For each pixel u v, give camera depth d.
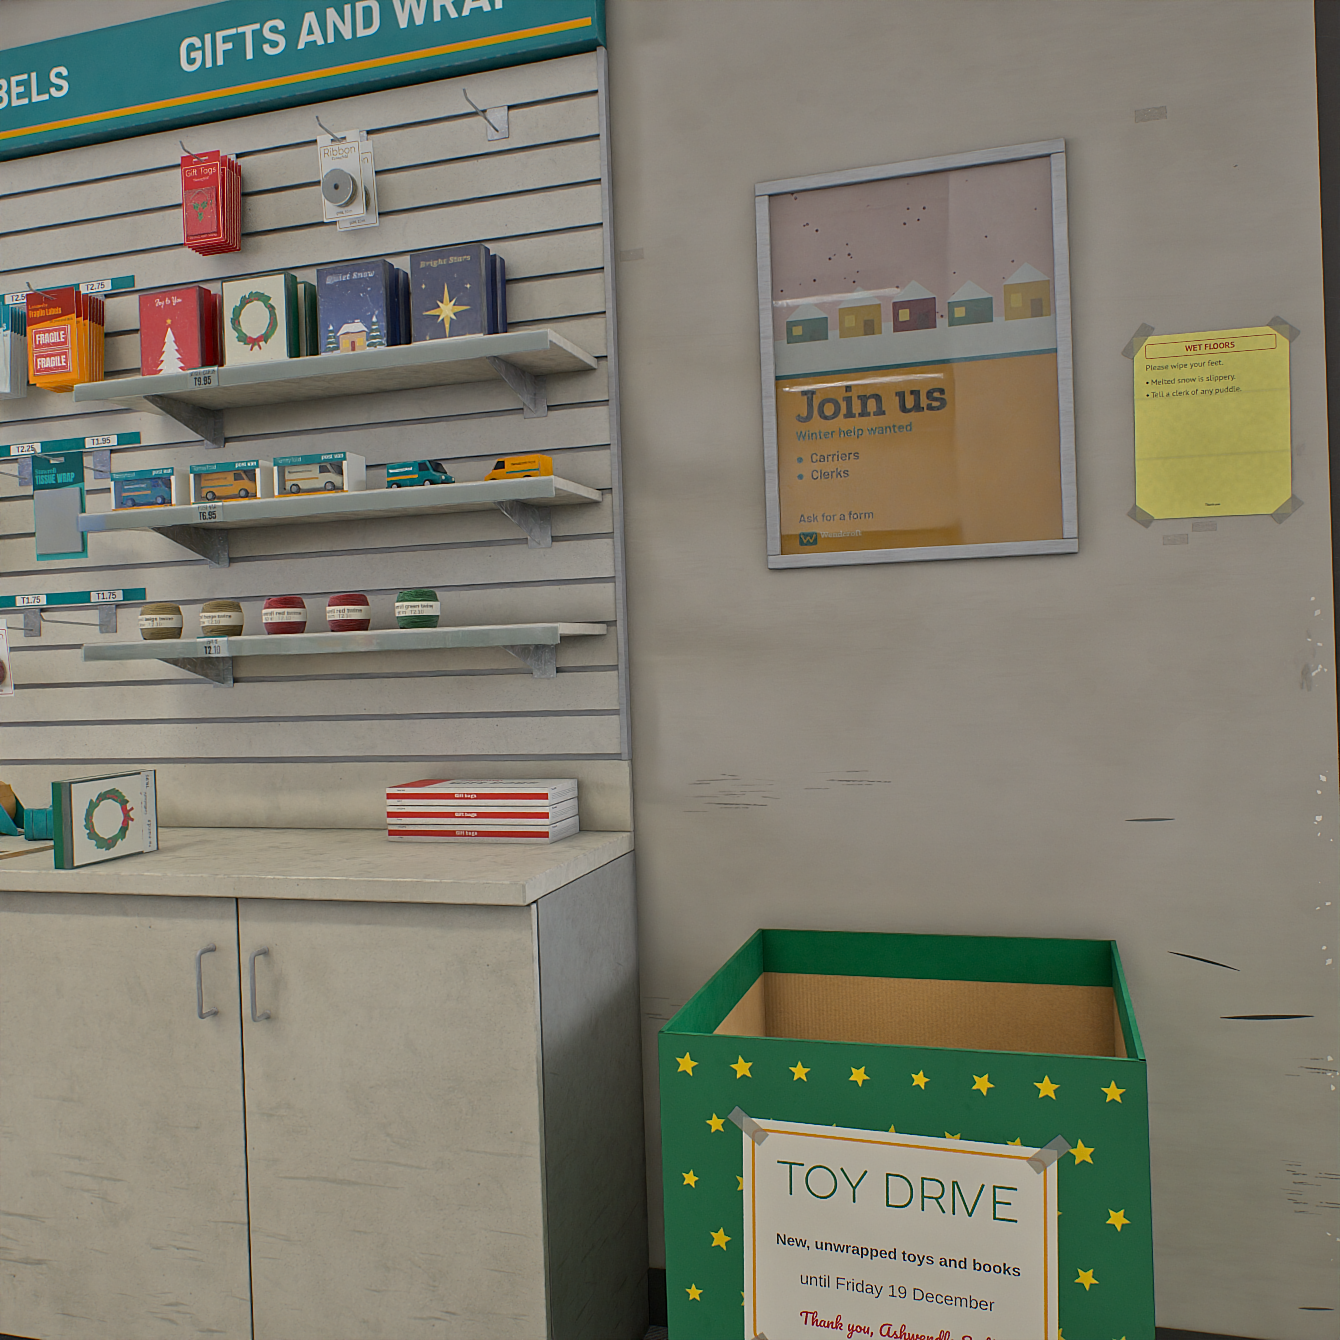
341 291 2.131
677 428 2.073
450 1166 1.722
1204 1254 1.851
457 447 2.171
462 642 1.930
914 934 1.944
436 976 1.724
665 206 2.074
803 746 2.018
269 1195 1.809
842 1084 1.422
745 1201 1.457
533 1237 1.687
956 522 1.941
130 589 2.376
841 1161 1.423
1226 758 1.833
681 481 2.072
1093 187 1.876
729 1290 1.465
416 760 2.215
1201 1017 1.848
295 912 1.789
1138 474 1.862
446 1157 1.724
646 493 2.091
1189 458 1.840
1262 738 1.818
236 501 2.048
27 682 2.452
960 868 1.948
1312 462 1.794
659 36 2.073
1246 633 1.823
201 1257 1.845
